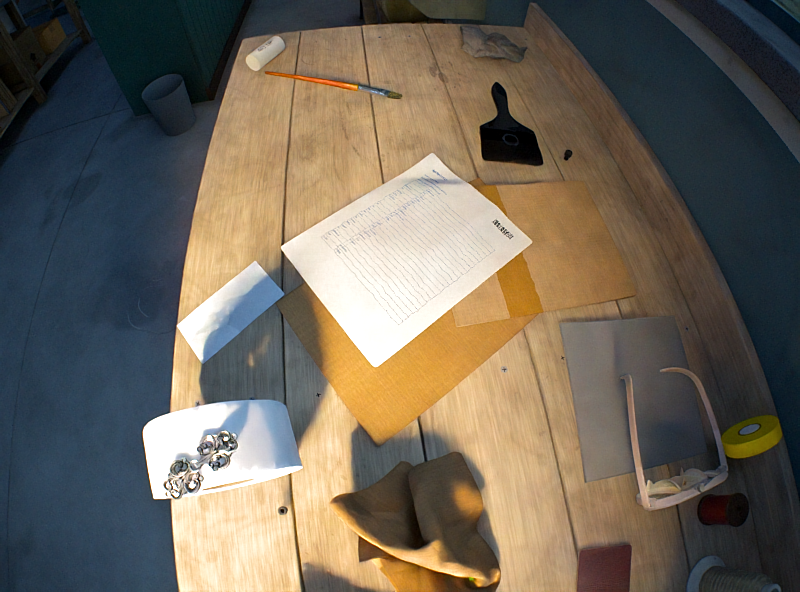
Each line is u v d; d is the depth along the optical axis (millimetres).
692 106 448
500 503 365
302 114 642
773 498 311
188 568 302
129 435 1089
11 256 1390
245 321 449
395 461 383
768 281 364
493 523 354
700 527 341
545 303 473
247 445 267
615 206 579
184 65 1726
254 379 416
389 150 604
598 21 611
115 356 1222
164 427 254
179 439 249
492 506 363
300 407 405
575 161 623
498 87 699
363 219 526
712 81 399
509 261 500
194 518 332
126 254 1443
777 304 351
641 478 323
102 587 801
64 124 1896
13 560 752
